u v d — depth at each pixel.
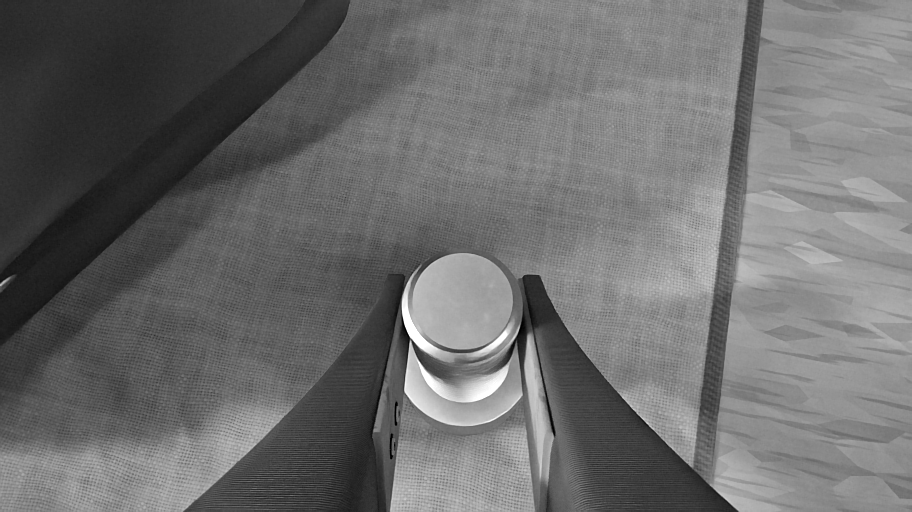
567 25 0.213
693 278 0.188
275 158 0.201
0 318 0.177
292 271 0.190
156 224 0.195
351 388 0.103
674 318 0.185
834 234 0.192
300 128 0.203
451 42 0.212
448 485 0.173
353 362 0.110
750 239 0.192
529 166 0.199
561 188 0.197
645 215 0.194
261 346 0.184
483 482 0.173
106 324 0.186
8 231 0.133
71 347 0.184
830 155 0.200
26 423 0.178
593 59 0.209
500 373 0.142
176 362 0.183
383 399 0.102
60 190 0.136
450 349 0.117
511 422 0.177
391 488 0.107
